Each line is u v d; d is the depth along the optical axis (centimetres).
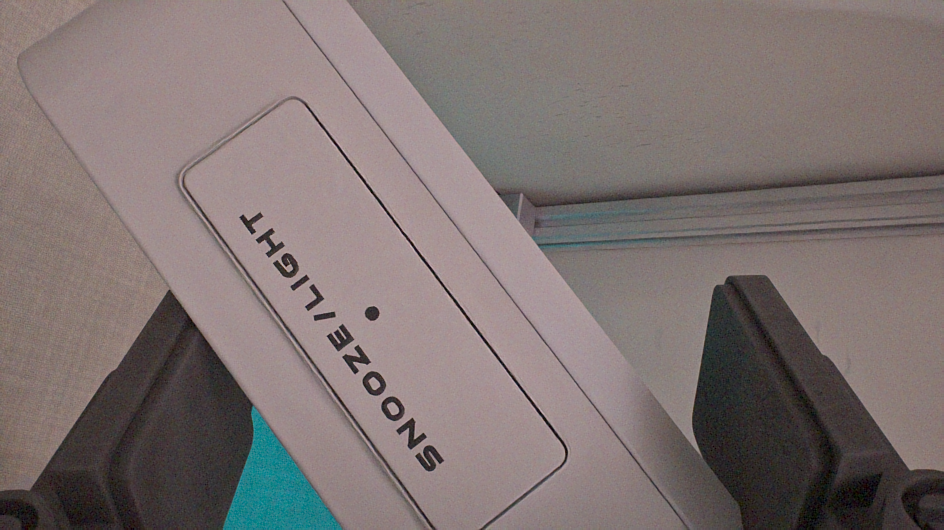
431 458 9.7
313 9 10.8
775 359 9.4
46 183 28.8
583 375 10.1
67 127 10.3
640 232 56.9
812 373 9.0
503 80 46.6
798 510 8.5
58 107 10.4
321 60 10.5
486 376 9.9
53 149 29.1
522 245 10.6
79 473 7.7
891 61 39.0
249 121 10.2
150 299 32.7
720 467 11.1
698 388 12.2
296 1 10.7
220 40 10.5
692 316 56.3
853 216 49.9
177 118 10.4
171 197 10.2
